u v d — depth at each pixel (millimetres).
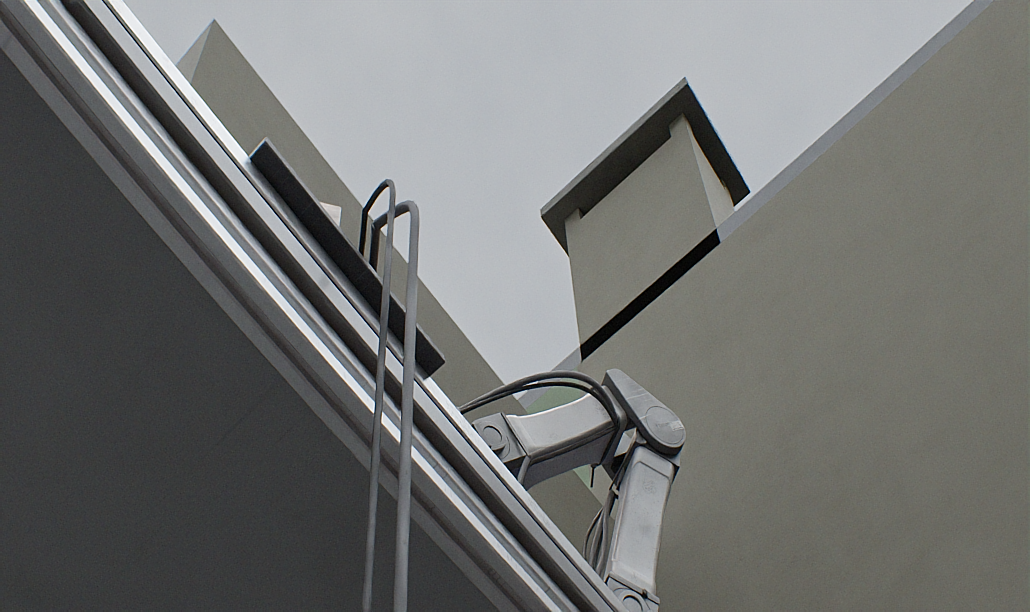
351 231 3453
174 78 679
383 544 812
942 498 3353
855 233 4311
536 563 823
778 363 4256
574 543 3882
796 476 3881
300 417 752
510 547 801
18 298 696
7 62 615
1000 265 3654
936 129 4259
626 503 1259
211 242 645
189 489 781
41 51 587
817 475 3809
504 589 803
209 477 776
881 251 4148
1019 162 3822
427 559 821
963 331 3637
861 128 4617
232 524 799
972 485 3288
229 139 708
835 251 4345
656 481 1293
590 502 4189
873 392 3813
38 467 768
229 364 728
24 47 580
